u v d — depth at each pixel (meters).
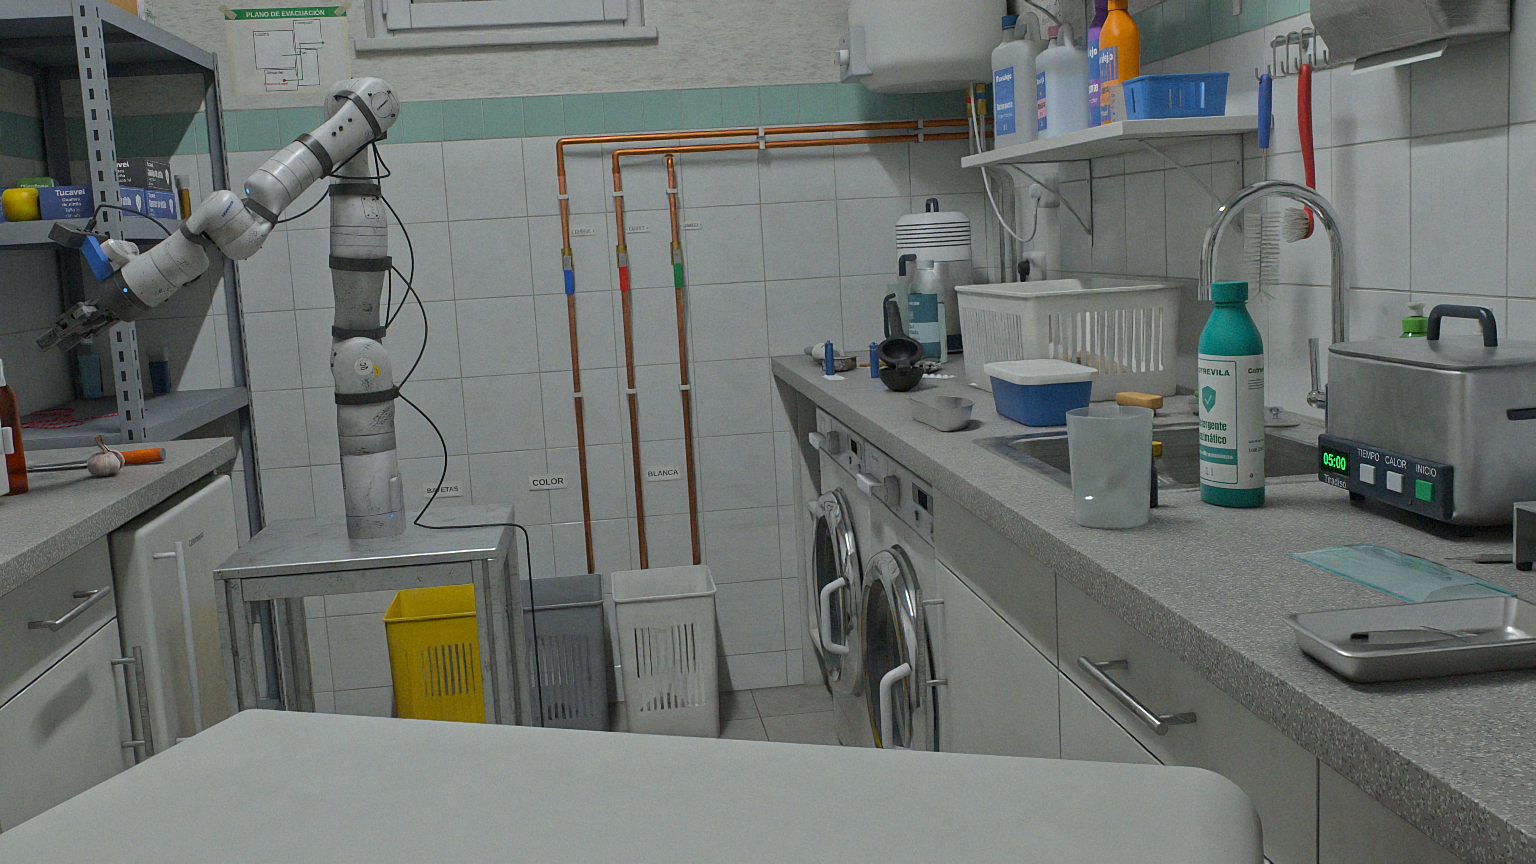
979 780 0.914
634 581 3.707
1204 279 1.872
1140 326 2.476
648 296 3.702
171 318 3.560
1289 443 1.978
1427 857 0.882
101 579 2.053
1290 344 2.203
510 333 3.670
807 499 3.781
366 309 2.338
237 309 3.561
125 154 3.495
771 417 3.784
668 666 3.455
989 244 3.799
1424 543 1.336
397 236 3.603
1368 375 1.456
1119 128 2.181
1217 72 2.211
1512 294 1.656
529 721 2.597
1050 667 1.638
